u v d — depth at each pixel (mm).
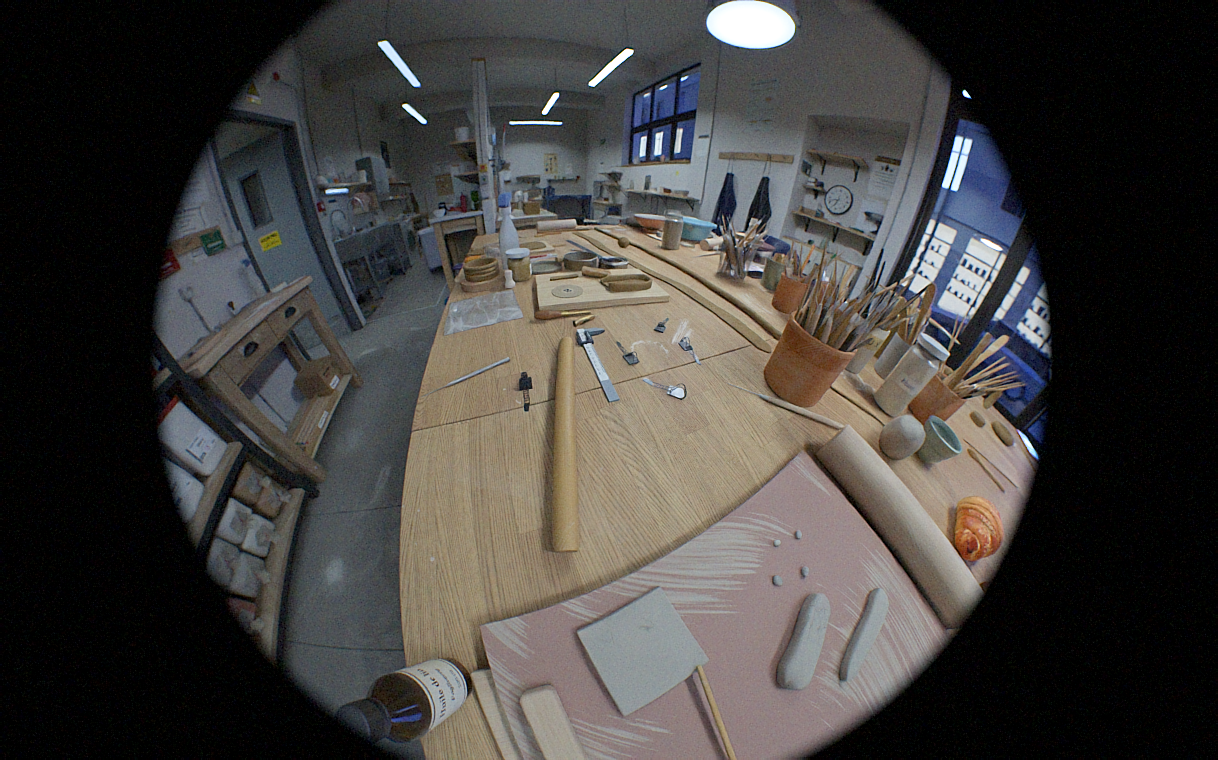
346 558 534
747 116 1638
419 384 1378
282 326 654
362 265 2274
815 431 288
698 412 324
